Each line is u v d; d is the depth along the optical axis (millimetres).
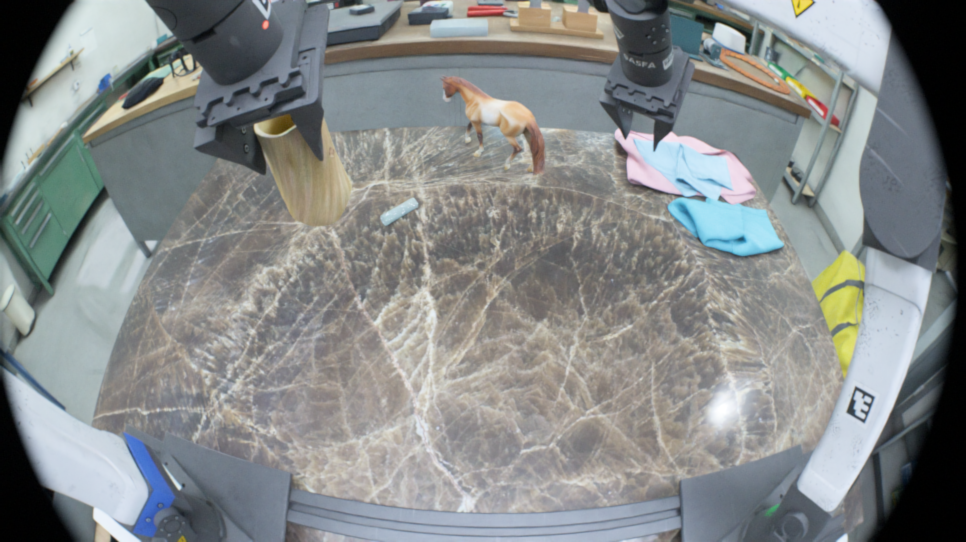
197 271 563
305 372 454
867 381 127
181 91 939
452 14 1109
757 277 540
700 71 871
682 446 381
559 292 531
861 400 131
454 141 774
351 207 649
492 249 582
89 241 1786
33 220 1151
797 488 177
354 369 459
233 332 488
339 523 303
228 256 583
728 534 256
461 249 583
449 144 767
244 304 520
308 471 372
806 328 467
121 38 1945
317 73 208
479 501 358
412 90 1014
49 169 1258
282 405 423
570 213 632
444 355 473
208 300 524
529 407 428
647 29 262
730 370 439
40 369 1047
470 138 780
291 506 315
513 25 943
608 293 528
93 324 1328
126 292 1481
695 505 294
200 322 496
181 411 400
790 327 472
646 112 359
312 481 365
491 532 309
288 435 399
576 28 934
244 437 390
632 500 347
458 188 674
